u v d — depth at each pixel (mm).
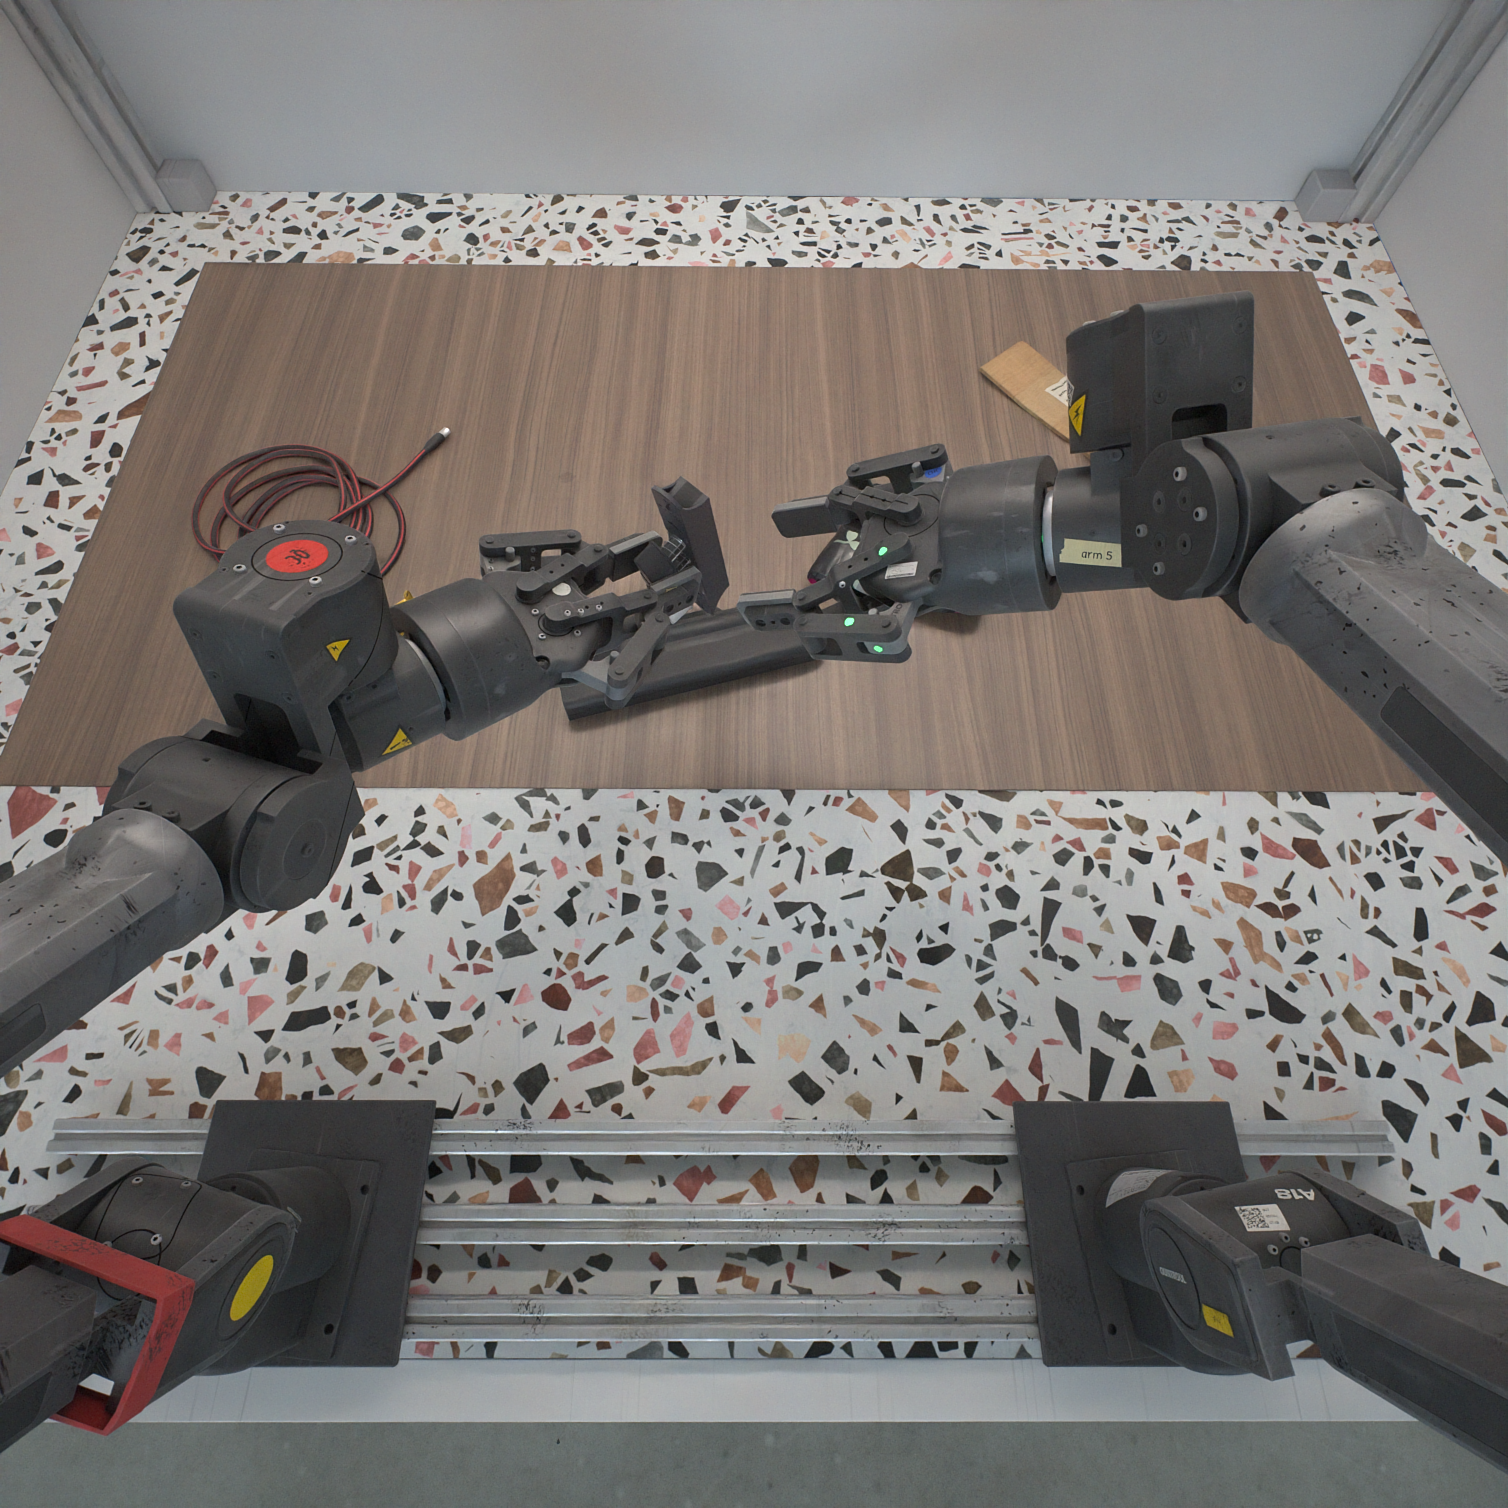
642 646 454
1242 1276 334
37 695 670
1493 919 606
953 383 823
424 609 404
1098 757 655
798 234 919
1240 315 329
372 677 367
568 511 752
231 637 318
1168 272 894
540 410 803
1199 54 820
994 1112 549
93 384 816
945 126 880
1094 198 948
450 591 418
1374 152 888
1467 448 796
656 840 626
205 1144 514
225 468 763
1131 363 339
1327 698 678
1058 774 648
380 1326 476
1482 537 751
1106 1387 490
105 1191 375
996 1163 537
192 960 586
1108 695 678
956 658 691
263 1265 384
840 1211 507
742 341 845
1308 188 924
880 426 798
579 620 452
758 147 899
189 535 738
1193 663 691
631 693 459
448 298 868
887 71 834
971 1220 506
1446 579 249
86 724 660
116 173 886
